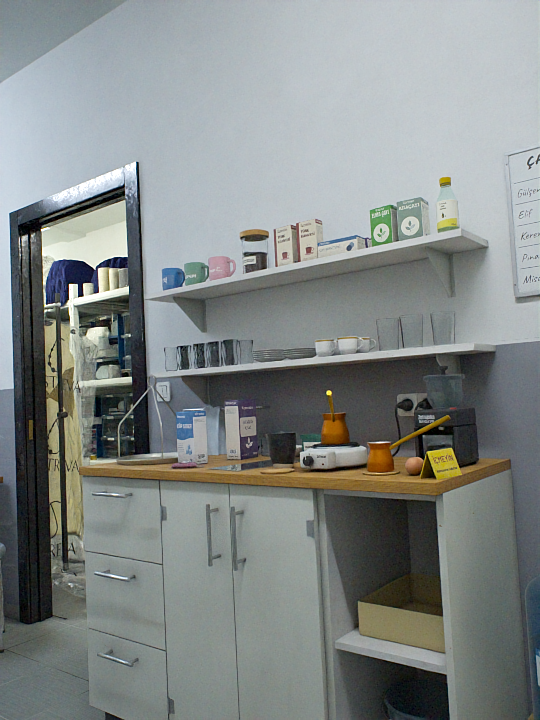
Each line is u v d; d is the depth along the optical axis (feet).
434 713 5.626
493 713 5.072
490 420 5.979
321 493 5.294
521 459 5.800
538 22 5.770
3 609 10.323
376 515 5.921
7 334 11.264
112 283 16.979
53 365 12.749
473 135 6.125
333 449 5.621
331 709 5.200
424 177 6.430
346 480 5.025
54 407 12.698
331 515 5.341
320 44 7.239
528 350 5.777
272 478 5.480
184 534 6.185
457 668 4.612
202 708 5.999
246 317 7.852
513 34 5.906
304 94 7.365
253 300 7.788
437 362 6.312
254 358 7.763
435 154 6.361
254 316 7.774
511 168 5.864
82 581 13.101
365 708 5.524
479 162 6.084
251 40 7.876
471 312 6.108
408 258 6.335
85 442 19.042
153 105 8.976
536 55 5.776
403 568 6.250
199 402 8.325
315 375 7.207
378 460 5.155
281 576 5.453
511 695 5.410
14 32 10.021
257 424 7.717
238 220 7.959
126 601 6.700
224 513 5.868
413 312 6.480
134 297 9.086
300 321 7.348
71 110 10.187
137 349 9.027
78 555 15.422
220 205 8.152
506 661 5.379
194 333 8.403
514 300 5.861
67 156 10.234
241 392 7.883
